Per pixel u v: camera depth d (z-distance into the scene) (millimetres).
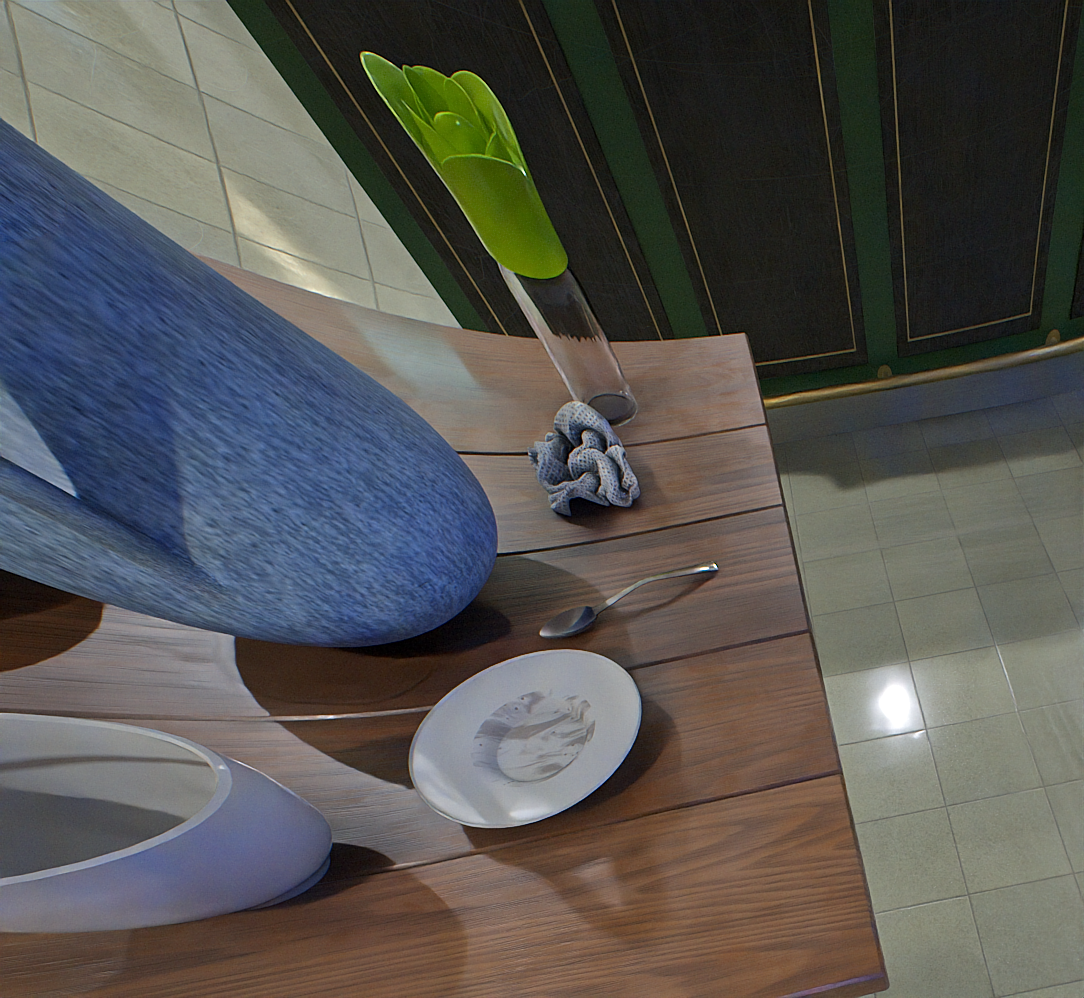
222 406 393
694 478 571
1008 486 1758
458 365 636
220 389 394
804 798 407
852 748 1372
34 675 461
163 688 461
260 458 395
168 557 393
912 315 1712
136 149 2208
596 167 1518
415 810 418
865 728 1395
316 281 2126
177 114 2285
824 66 1483
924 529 1691
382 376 620
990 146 1574
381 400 444
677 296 1628
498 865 396
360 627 426
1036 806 1283
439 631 493
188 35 2404
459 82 540
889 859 1244
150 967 375
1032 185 1621
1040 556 1620
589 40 1460
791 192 1549
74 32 2326
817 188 1551
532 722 440
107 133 2212
